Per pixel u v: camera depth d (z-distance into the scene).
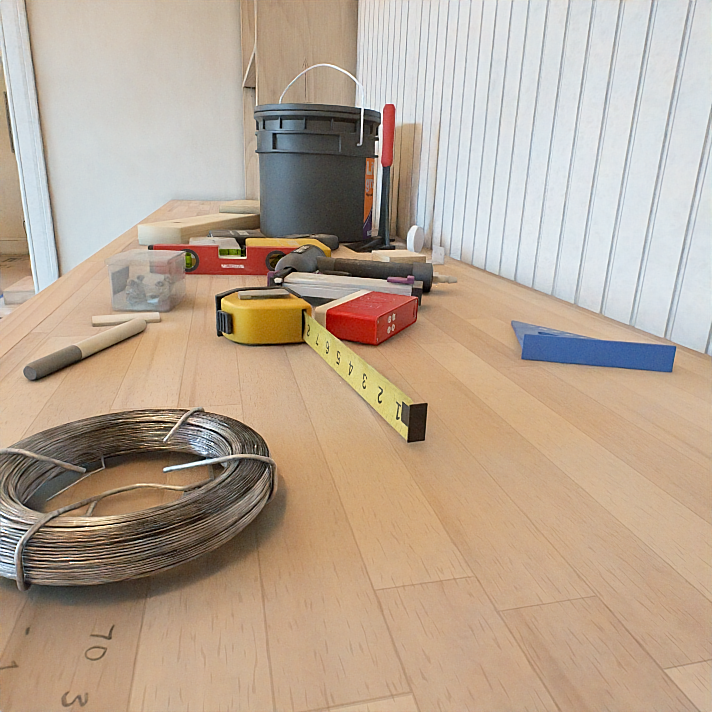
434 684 0.170
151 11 2.320
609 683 0.172
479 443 0.324
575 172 0.686
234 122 2.517
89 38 2.298
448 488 0.276
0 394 0.368
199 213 1.857
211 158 2.540
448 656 0.180
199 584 0.207
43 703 0.159
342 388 0.399
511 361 0.471
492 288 0.779
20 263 6.109
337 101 1.728
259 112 1.159
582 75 0.667
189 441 0.285
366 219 1.242
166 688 0.165
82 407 0.353
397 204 1.374
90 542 0.189
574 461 0.307
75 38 2.287
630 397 0.402
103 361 0.436
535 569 0.221
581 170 0.675
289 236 1.009
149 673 0.170
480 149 0.930
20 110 2.307
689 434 0.346
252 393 0.384
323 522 0.246
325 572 0.215
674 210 0.540
